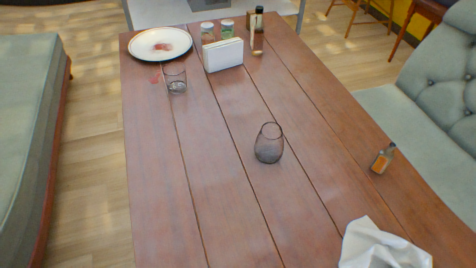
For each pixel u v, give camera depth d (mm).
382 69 2406
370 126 928
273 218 707
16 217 1074
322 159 834
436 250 655
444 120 1359
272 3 2723
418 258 589
